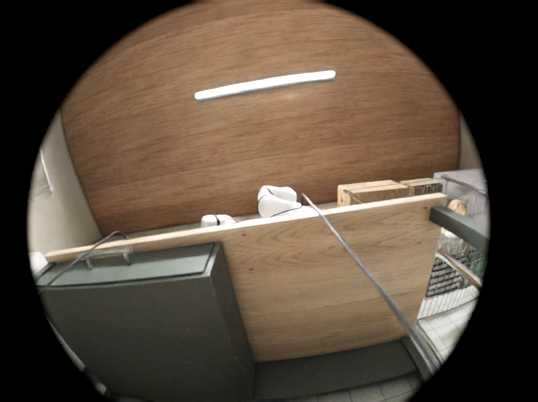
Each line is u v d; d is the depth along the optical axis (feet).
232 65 5.366
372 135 6.118
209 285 1.190
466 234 1.124
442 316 2.290
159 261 1.386
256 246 1.574
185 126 6.009
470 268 2.063
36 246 4.625
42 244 4.870
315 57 5.272
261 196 2.441
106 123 5.883
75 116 5.721
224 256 1.591
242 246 1.574
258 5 4.672
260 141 6.213
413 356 1.811
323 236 1.543
